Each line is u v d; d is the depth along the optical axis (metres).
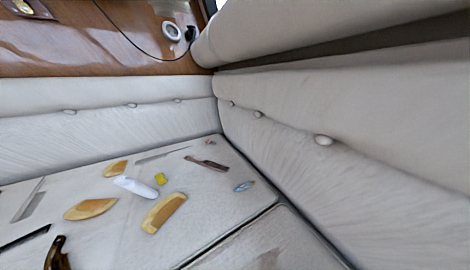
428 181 0.102
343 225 0.183
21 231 0.250
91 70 0.388
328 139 0.164
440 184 0.098
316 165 0.187
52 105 0.327
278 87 0.180
